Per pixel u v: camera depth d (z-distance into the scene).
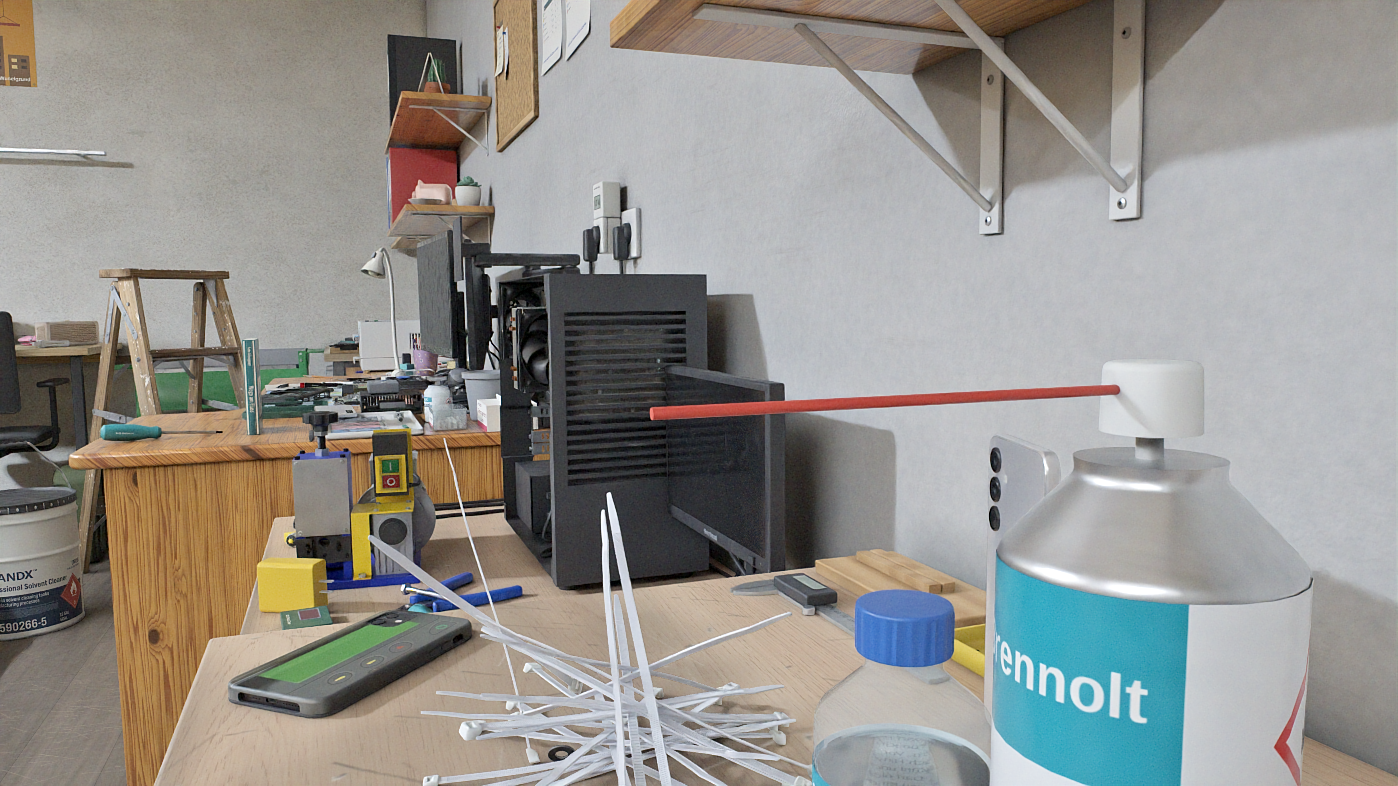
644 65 1.576
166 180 4.614
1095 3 0.647
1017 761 0.213
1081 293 0.672
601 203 1.685
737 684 0.550
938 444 0.842
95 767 2.015
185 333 4.701
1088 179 0.661
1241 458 0.556
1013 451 0.487
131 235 4.580
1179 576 0.189
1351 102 0.486
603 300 1.147
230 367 3.596
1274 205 0.529
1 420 4.449
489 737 0.413
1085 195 0.664
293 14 4.754
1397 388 0.470
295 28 4.763
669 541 1.204
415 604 1.111
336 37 4.834
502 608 0.744
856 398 0.187
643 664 0.482
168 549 1.628
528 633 0.687
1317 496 0.513
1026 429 0.732
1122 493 0.204
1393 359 0.472
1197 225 0.578
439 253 2.585
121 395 4.622
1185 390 0.205
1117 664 0.192
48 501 2.845
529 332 1.396
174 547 1.631
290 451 1.667
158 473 1.613
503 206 2.939
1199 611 0.186
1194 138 0.577
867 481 0.959
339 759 0.496
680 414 0.173
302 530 1.197
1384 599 0.480
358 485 1.732
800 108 1.061
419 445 1.746
